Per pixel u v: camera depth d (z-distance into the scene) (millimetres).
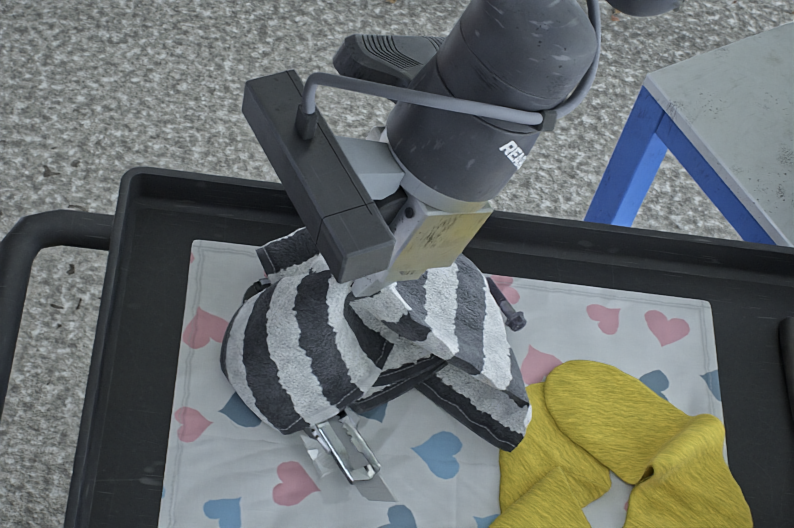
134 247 1038
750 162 1442
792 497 1010
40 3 2330
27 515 1853
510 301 1063
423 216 852
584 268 1091
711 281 1103
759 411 1045
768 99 1494
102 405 964
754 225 1429
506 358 995
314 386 968
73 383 1966
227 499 941
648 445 1011
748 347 1075
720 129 1461
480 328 1003
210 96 2280
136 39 2320
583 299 1074
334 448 962
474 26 799
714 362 1062
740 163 1439
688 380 1049
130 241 1039
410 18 2442
